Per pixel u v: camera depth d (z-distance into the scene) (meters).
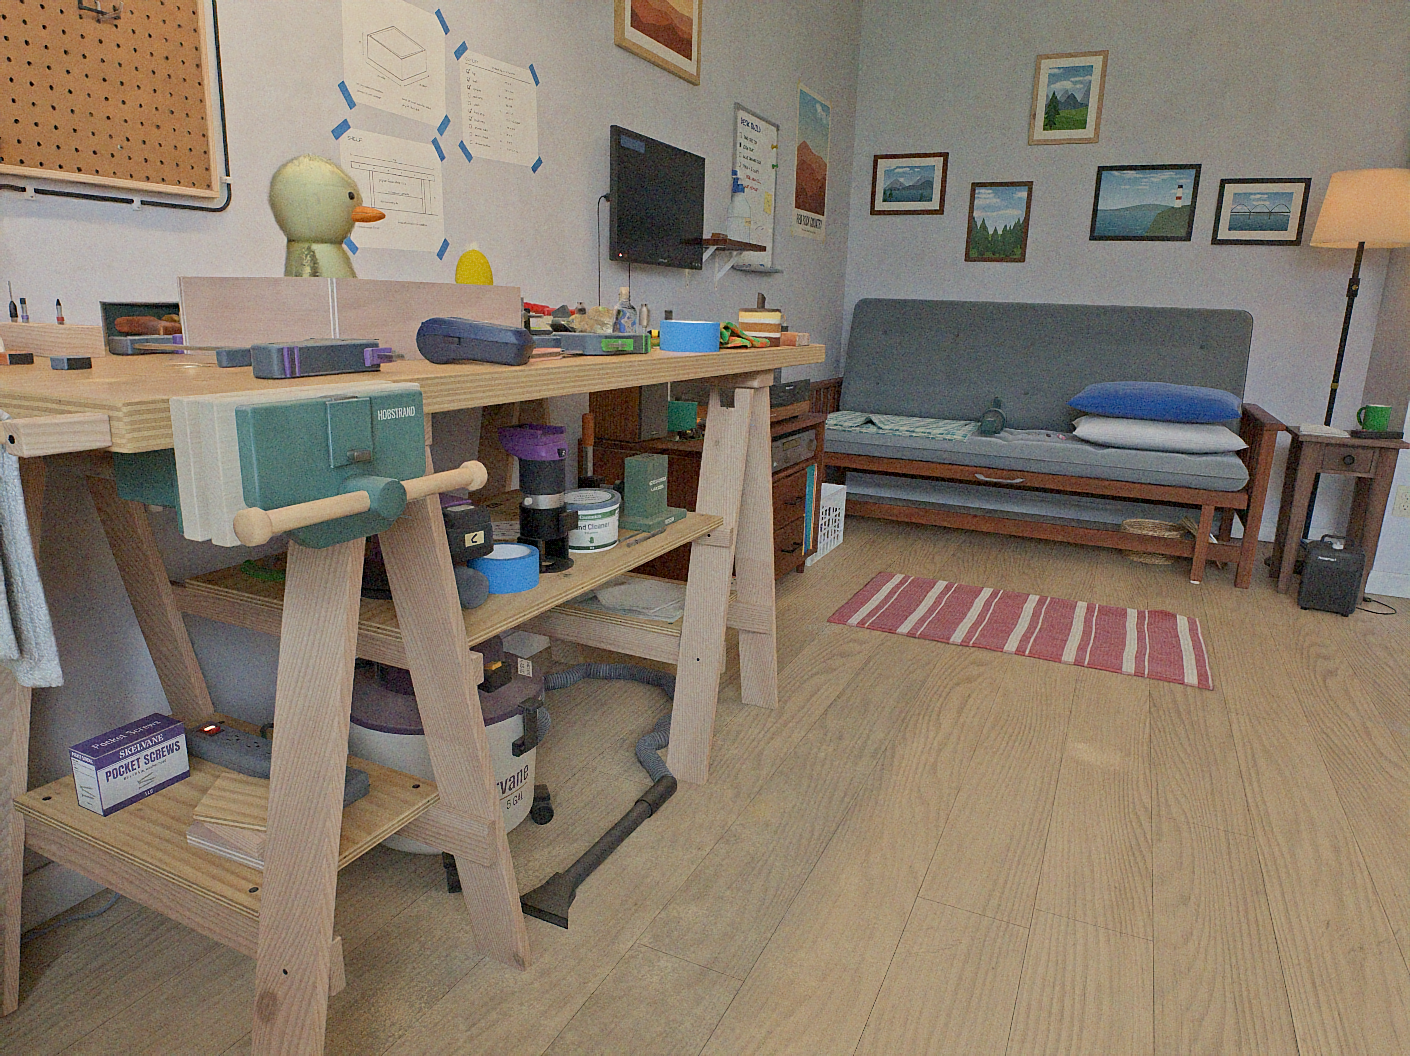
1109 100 3.914
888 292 4.507
